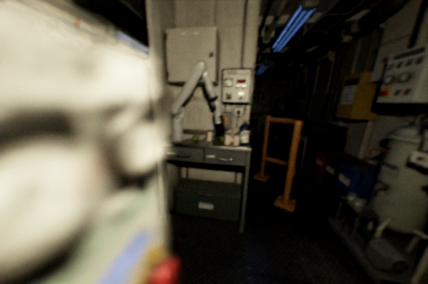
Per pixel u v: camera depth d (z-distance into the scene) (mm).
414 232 1181
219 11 1431
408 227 1195
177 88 1677
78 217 81
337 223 1573
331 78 2808
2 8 60
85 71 95
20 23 65
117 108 117
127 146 115
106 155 111
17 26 65
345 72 2466
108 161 112
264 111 5677
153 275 184
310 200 2032
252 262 1222
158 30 1237
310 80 3623
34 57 71
